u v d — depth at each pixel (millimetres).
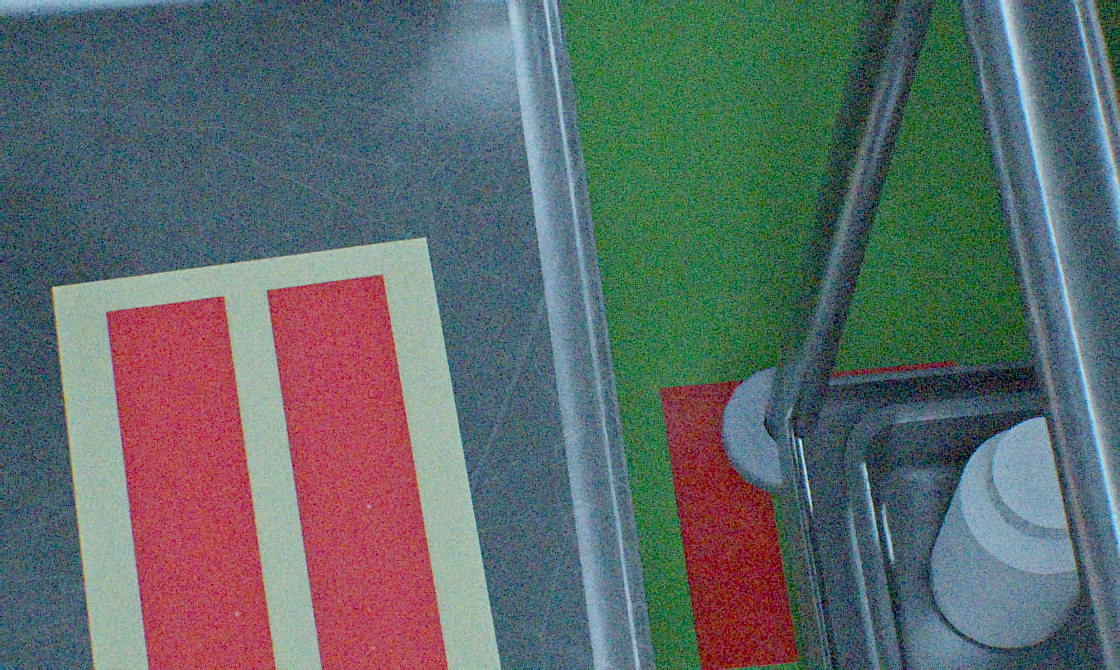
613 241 1617
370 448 615
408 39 661
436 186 645
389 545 606
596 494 611
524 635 600
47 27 659
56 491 610
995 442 1278
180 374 621
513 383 625
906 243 1624
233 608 598
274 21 662
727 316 1600
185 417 617
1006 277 1617
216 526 606
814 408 1358
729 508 1549
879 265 1617
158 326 626
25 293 629
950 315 1605
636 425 1569
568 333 629
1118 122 521
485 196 644
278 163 646
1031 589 1273
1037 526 1236
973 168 1647
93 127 648
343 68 657
